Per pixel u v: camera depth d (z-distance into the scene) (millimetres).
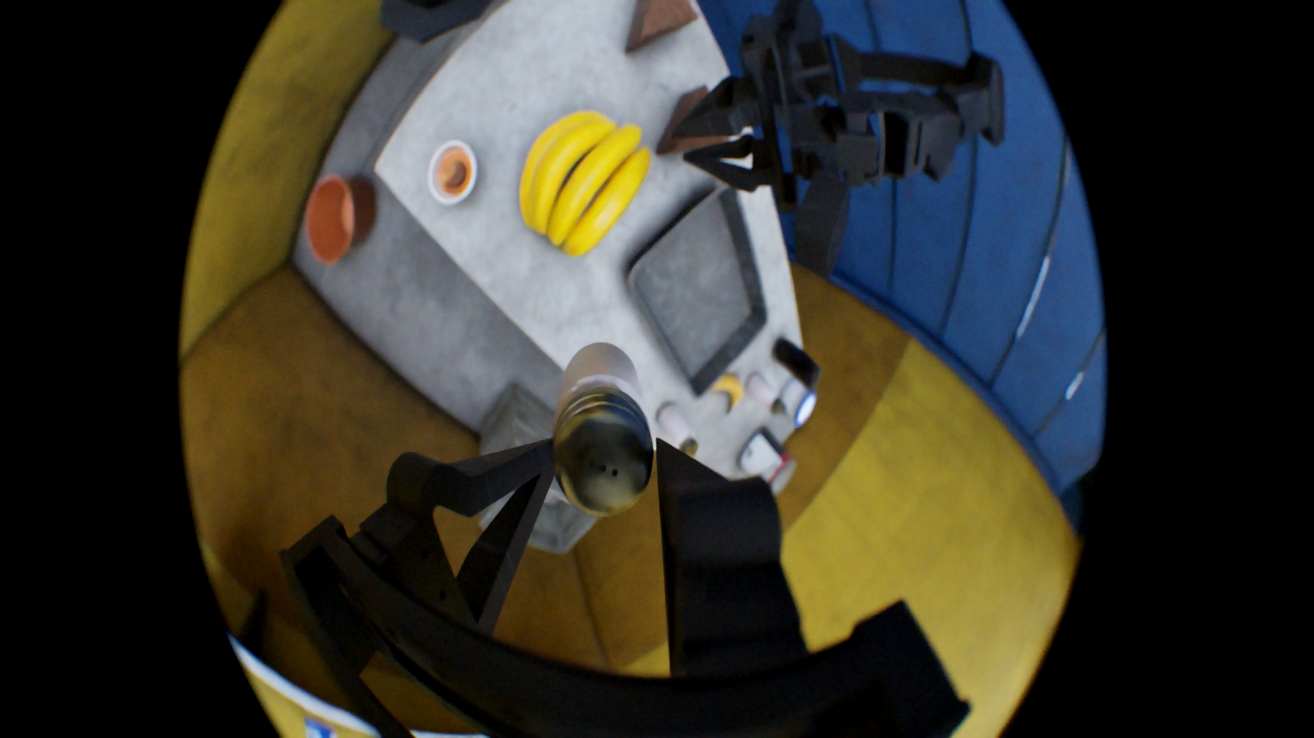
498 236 322
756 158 201
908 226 610
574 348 452
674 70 307
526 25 202
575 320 431
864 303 1051
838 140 127
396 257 800
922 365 749
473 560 75
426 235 841
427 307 964
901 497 644
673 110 340
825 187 123
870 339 970
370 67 345
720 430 760
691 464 81
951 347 616
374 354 877
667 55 292
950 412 593
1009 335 283
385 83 443
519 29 201
